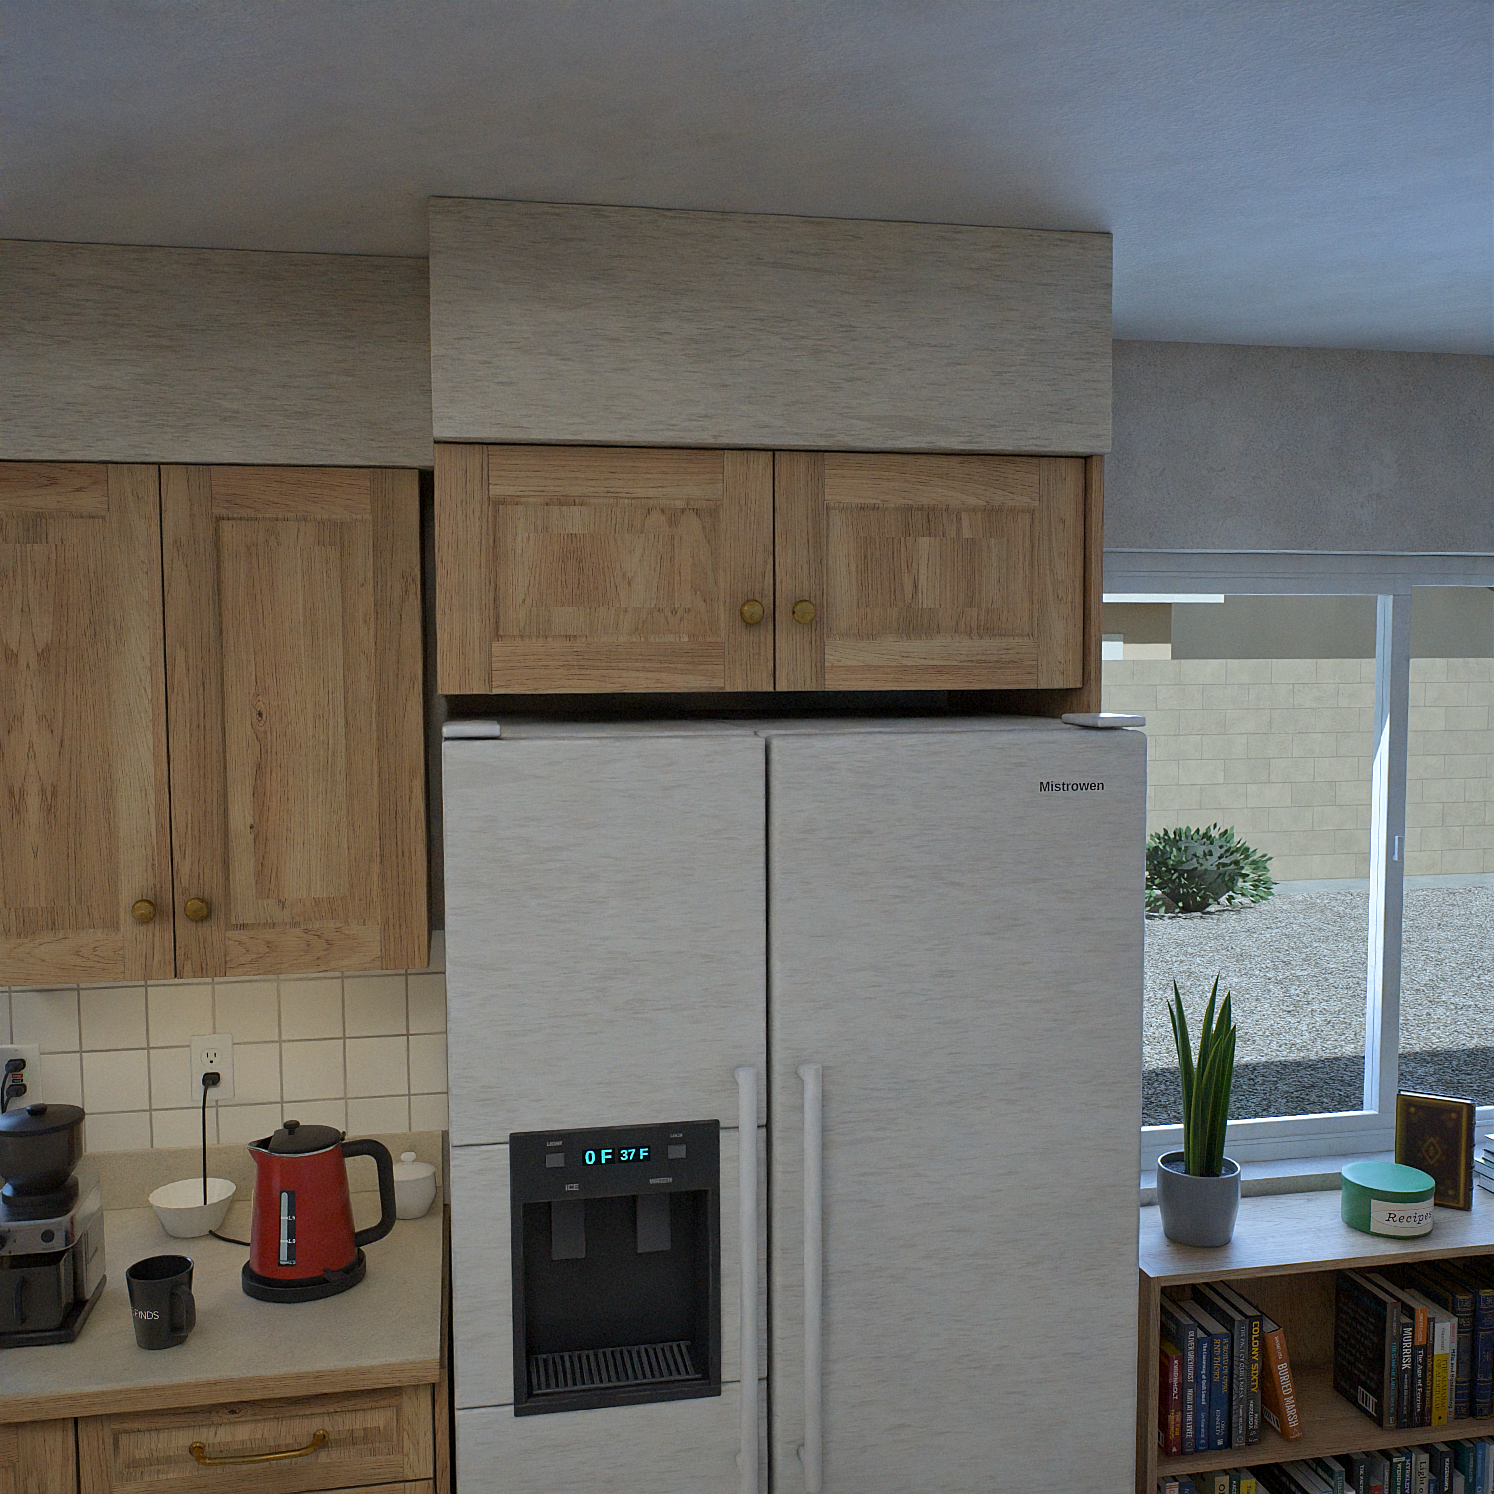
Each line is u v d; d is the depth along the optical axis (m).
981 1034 1.855
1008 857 1.846
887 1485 1.873
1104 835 1.869
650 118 1.578
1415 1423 2.650
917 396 1.977
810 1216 1.765
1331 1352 2.900
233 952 2.156
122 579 2.091
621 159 1.709
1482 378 2.852
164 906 2.133
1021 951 1.858
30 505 2.060
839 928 1.809
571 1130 1.758
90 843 2.109
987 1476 1.900
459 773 1.706
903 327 1.966
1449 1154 2.789
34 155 1.681
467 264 1.851
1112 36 1.372
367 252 2.096
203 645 2.118
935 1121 1.851
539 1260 1.870
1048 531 2.066
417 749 2.187
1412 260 2.161
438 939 2.528
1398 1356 2.638
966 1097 1.857
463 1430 1.761
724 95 1.514
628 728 1.908
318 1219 2.111
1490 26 1.351
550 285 1.873
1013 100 1.531
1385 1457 2.668
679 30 1.356
